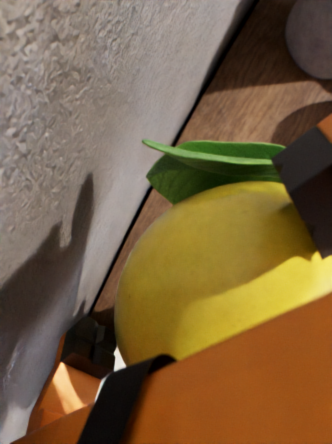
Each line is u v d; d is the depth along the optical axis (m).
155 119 0.110
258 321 0.054
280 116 0.174
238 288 0.053
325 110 0.165
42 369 0.191
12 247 0.061
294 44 0.134
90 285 0.210
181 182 0.085
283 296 0.051
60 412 0.099
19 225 0.058
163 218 0.066
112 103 0.062
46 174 0.056
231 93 0.169
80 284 0.169
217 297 0.056
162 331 0.066
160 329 0.066
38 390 0.219
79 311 0.225
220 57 0.157
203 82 0.160
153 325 0.067
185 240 0.058
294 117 0.173
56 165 0.057
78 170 0.070
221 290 0.055
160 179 0.086
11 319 0.086
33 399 0.216
